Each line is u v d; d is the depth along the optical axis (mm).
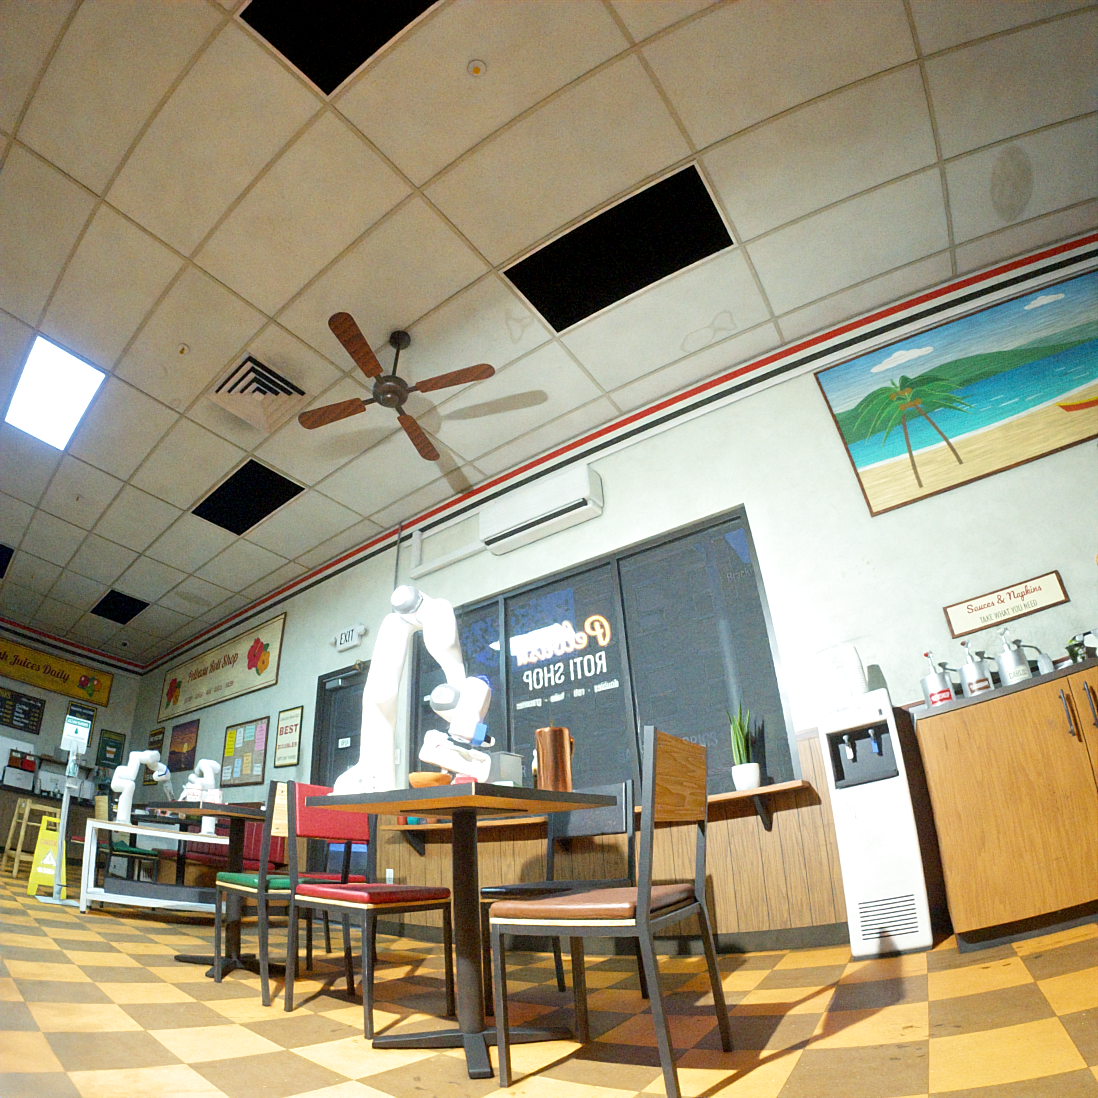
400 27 1684
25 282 2321
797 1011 1336
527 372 3565
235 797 5117
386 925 3482
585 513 3706
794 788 2385
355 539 5224
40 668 6583
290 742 4827
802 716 2580
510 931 1190
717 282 2980
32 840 5292
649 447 3729
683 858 2635
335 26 1632
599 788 2183
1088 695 1433
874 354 2993
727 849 2534
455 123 2114
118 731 7409
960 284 2796
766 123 2121
